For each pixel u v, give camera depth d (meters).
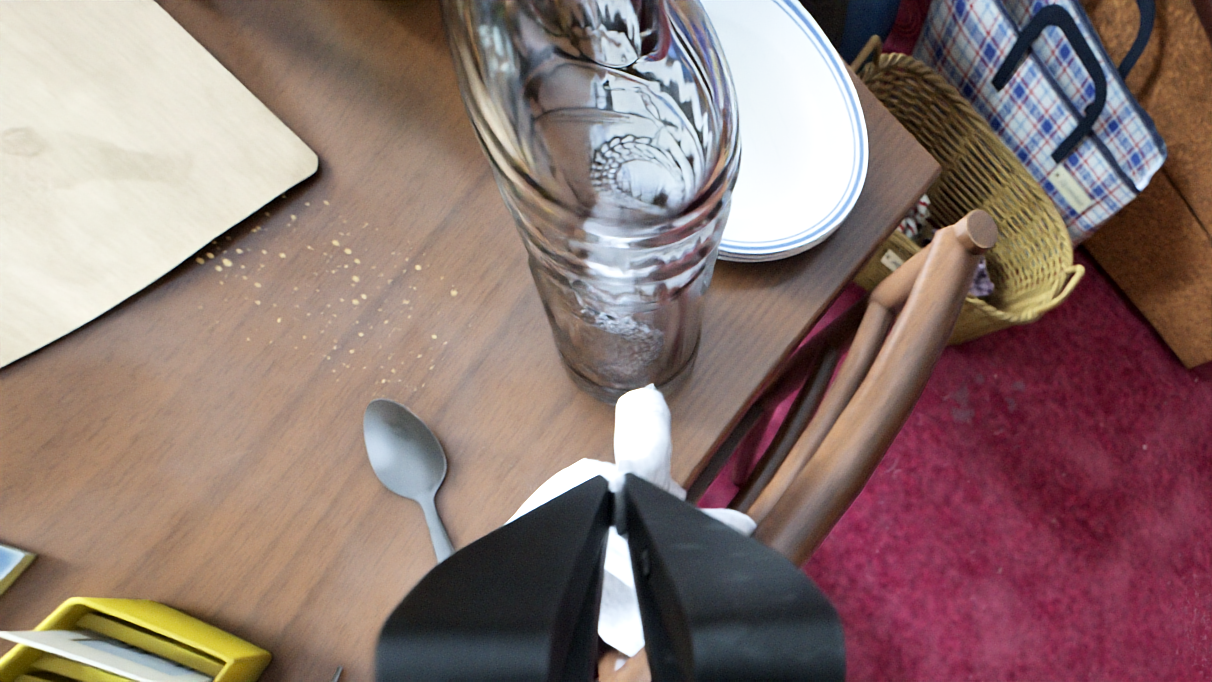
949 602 1.330
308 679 0.333
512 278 0.343
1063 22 0.800
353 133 0.308
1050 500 1.388
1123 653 1.524
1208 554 1.596
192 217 0.289
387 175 0.314
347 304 0.315
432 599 0.065
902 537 1.272
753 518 0.415
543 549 0.083
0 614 0.289
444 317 0.333
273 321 0.305
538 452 0.366
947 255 0.330
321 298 0.311
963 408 1.281
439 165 0.322
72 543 0.292
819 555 1.215
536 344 0.355
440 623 0.061
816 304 0.416
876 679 1.294
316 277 0.309
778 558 0.091
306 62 0.300
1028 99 0.919
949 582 1.323
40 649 0.275
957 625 1.344
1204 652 1.635
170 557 0.304
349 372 0.320
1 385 0.280
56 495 0.289
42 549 0.290
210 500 0.306
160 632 0.283
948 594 1.326
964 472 1.302
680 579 0.081
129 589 0.300
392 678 0.058
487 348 0.345
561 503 0.100
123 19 0.280
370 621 0.342
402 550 0.344
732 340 0.399
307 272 0.308
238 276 0.299
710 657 0.072
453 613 0.063
